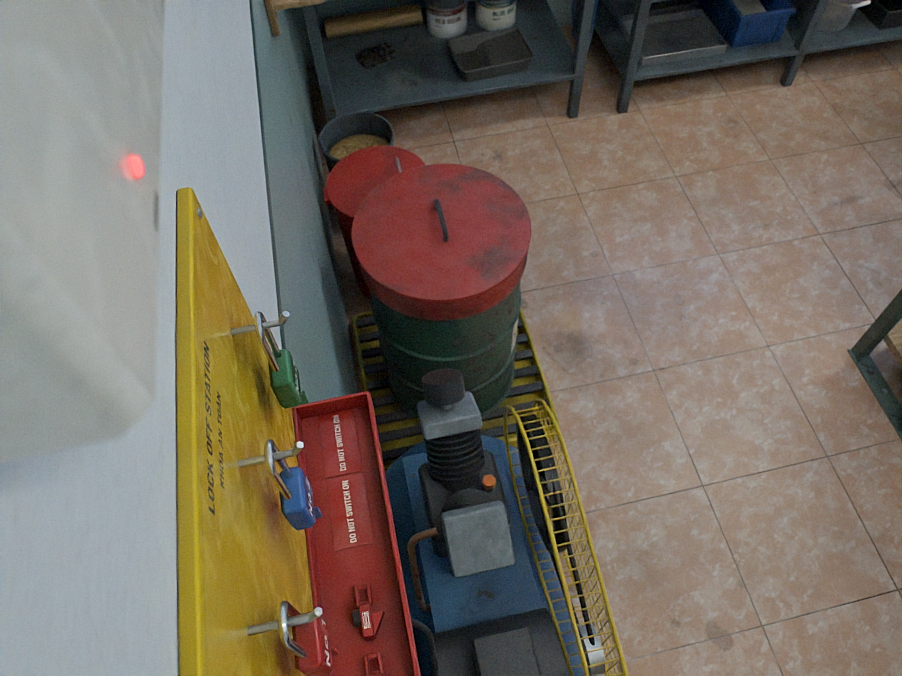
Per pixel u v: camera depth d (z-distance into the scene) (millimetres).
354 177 2122
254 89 1082
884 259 2495
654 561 1947
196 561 357
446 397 1341
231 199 712
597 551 1967
